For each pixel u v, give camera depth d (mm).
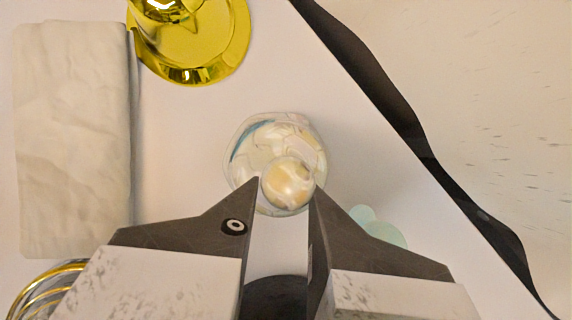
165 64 216
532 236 238
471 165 213
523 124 156
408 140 408
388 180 249
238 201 115
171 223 95
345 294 78
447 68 178
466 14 140
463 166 222
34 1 222
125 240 86
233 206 110
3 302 234
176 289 73
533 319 265
